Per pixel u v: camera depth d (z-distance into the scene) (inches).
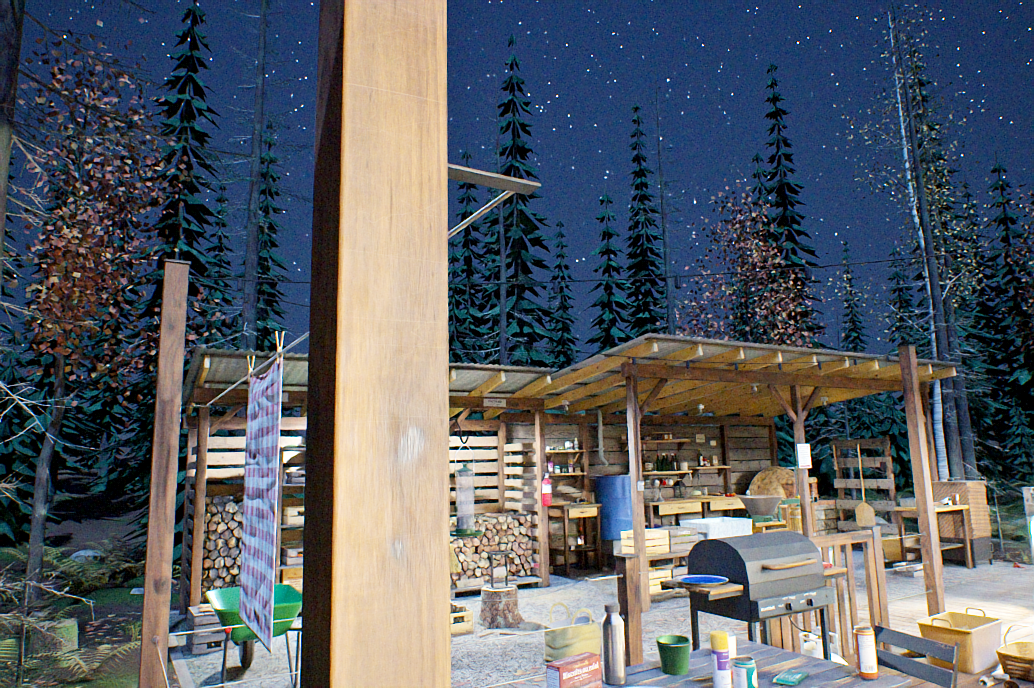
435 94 22.61
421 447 20.41
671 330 522.30
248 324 359.32
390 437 19.97
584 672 83.97
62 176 355.13
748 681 76.51
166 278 109.49
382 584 19.18
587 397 378.78
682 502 391.00
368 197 20.81
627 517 371.89
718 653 84.94
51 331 316.25
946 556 348.73
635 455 269.76
